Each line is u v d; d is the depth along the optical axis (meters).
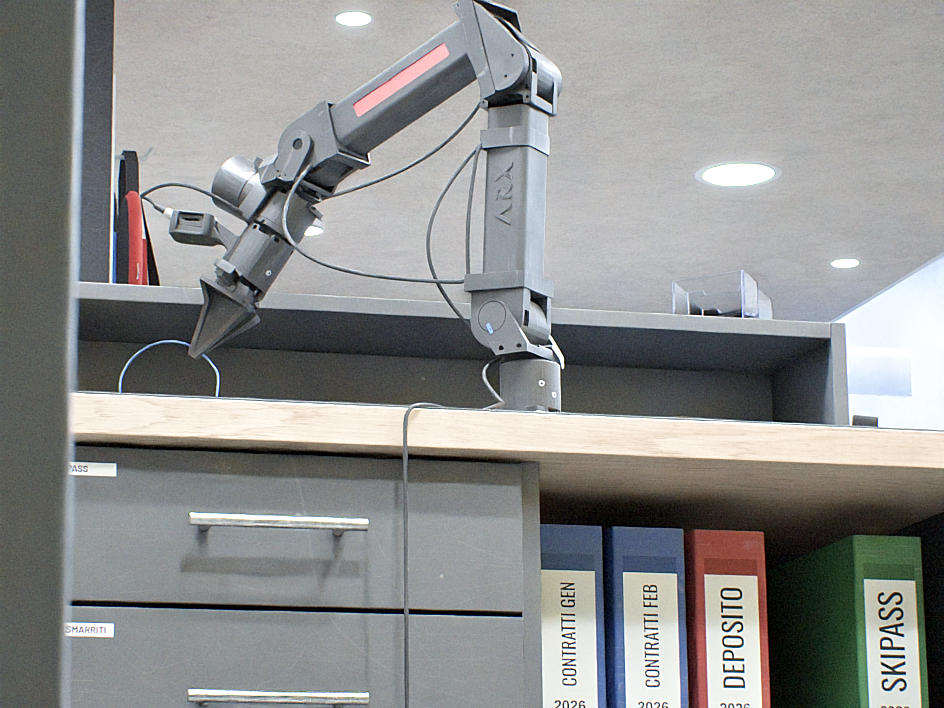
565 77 6.385
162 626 2.614
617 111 6.631
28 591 0.430
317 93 6.476
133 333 3.330
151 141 6.817
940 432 2.830
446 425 2.696
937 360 8.777
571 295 8.331
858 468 2.816
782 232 7.681
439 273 8.065
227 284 2.969
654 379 3.541
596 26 6.057
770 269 8.064
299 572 2.659
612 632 2.867
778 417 3.553
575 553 2.867
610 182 7.199
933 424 8.724
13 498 0.432
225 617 2.631
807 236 7.724
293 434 2.654
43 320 0.440
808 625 3.058
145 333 3.330
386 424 2.680
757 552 2.919
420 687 2.664
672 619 2.878
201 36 6.090
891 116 6.692
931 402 8.739
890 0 5.921
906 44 6.193
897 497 2.979
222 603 2.633
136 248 4.769
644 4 5.928
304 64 6.277
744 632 2.896
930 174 7.162
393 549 2.688
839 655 2.970
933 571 3.080
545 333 2.869
